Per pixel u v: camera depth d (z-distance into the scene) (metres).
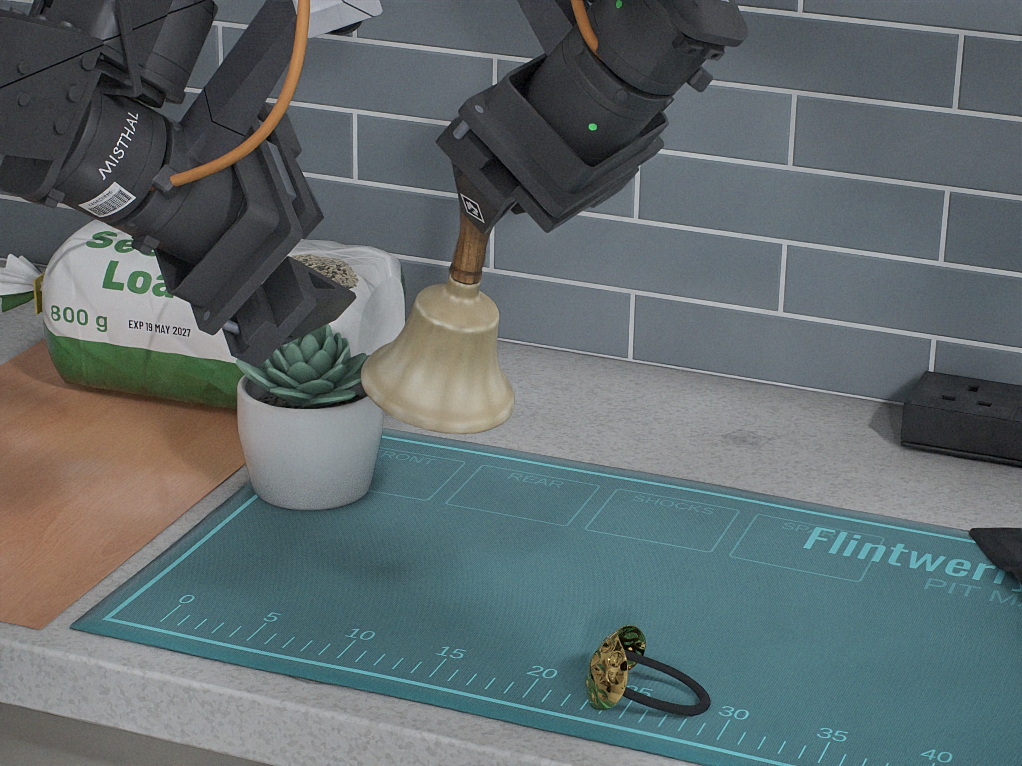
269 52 1.077
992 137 1.468
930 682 1.211
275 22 1.077
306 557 1.327
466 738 1.157
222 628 1.249
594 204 1.203
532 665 1.220
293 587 1.294
